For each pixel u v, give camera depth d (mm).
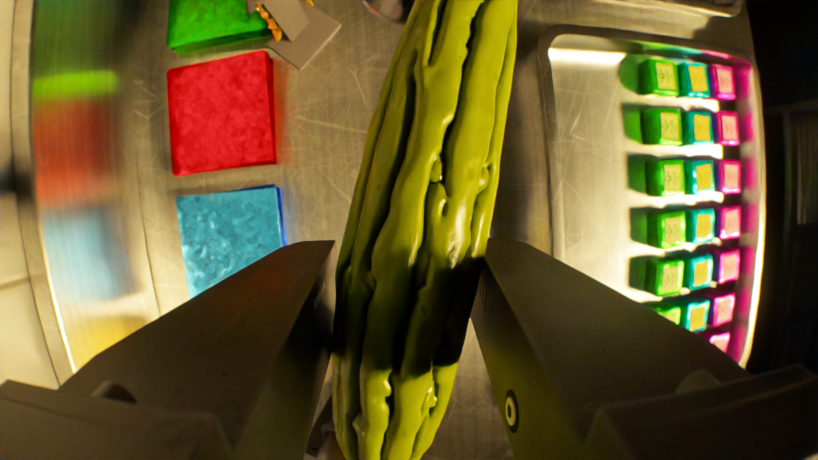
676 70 237
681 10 244
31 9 127
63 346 151
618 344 51
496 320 75
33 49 132
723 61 242
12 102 132
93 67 182
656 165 245
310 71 239
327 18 232
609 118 254
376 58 242
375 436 81
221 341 53
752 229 257
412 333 76
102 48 189
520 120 254
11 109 133
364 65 242
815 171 989
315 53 235
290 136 244
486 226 84
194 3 211
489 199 83
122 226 215
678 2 221
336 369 88
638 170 261
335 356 87
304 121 243
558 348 51
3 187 133
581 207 261
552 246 237
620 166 260
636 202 264
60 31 150
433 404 84
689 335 51
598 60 249
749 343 264
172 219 244
